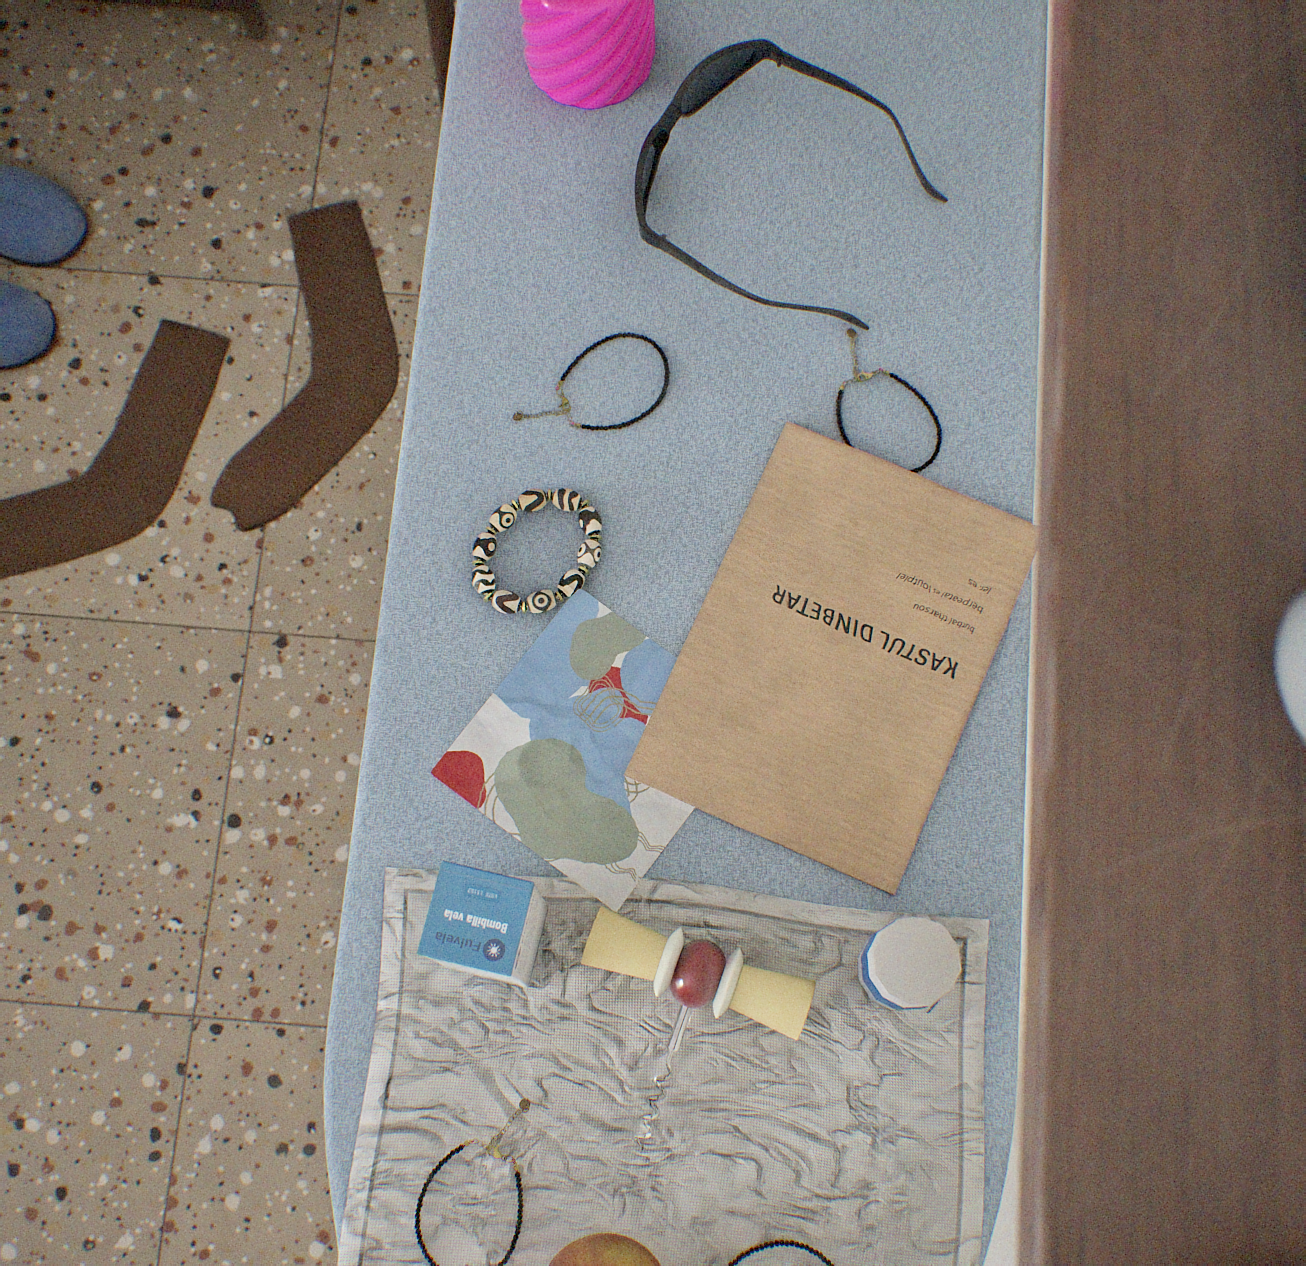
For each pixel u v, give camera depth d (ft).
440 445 2.955
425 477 2.940
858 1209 2.645
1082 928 1.127
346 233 6.184
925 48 3.152
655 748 2.814
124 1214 5.376
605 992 2.725
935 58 3.147
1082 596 1.183
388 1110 2.677
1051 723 1.162
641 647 2.866
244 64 6.389
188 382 6.038
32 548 5.885
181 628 5.848
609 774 2.812
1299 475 1.206
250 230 6.220
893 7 3.173
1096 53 1.289
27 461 5.995
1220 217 1.255
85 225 6.159
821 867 2.778
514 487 2.937
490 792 2.804
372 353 6.070
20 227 6.036
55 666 5.813
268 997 5.544
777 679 2.844
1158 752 1.156
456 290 3.027
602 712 2.838
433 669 2.857
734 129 3.109
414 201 6.252
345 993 2.725
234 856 5.656
